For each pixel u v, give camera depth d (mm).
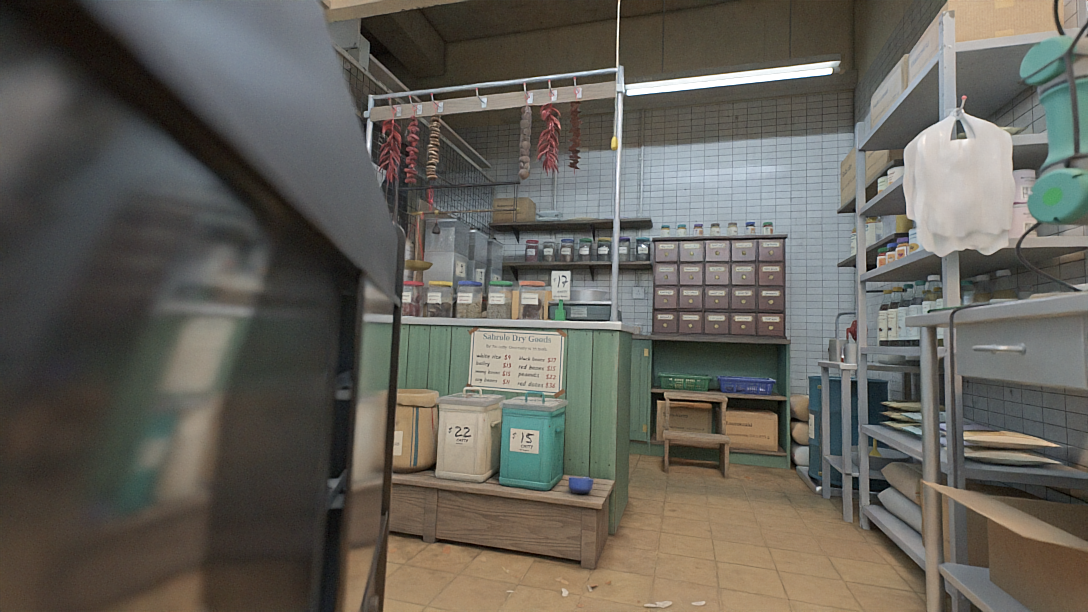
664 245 3490
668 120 3845
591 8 3914
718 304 3361
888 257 2026
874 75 3123
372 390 629
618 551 1793
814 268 3483
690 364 3630
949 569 1245
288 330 287
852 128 3490
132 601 146
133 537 144
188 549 178
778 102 3637
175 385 162
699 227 3495
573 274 3952
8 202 96
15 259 98
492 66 4298
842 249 3445
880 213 2184
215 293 188
